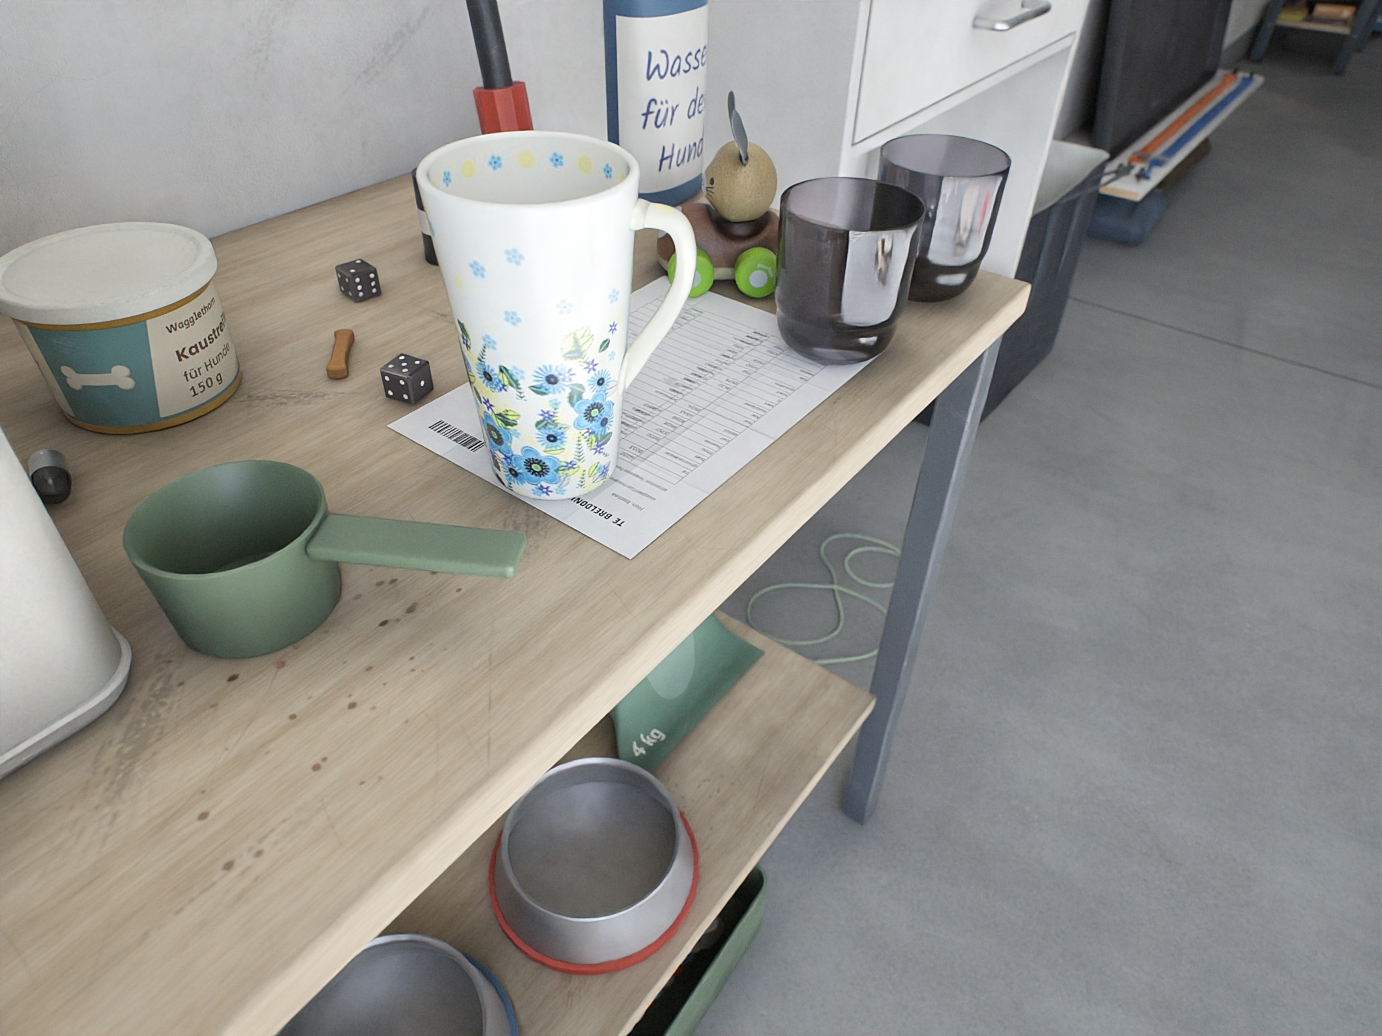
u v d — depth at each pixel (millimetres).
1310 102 3349
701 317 588
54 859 296
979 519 1478
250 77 649
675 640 397
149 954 274
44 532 299
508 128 689
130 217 623
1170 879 1009
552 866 763
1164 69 2405
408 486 448
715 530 428
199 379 479
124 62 584
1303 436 1683
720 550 417
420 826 308
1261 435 1683
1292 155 2894
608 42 650
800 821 1052
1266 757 1136
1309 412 1746
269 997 268
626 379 413
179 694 348
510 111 683
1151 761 1127
